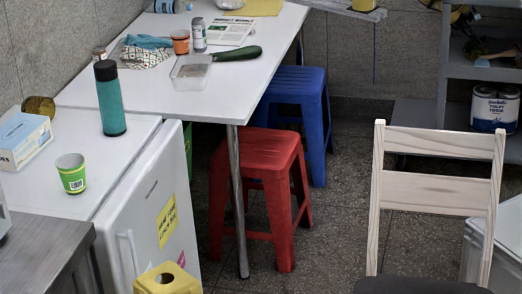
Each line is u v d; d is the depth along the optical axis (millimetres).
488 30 3450
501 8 3445
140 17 3302
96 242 1814
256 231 2865
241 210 2722
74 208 1856
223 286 2857
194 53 2929
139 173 1989
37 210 1854
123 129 2158
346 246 3030
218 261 2985
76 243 1651
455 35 3498
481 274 2093
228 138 2576
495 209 2023
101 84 2071
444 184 2047
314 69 3410
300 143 2923
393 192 2088
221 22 3183
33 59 2529
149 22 3243
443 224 3116
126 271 1922
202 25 2870
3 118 2290
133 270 1966
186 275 1515
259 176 2749
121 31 3198
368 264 2170
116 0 3119
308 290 2815
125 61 2895
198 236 3133
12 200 1897
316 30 3742
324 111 3568
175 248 2269
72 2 2755
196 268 2481
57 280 1565
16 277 1554
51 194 1914
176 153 2213
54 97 2696
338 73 3831
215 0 3317
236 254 3021
